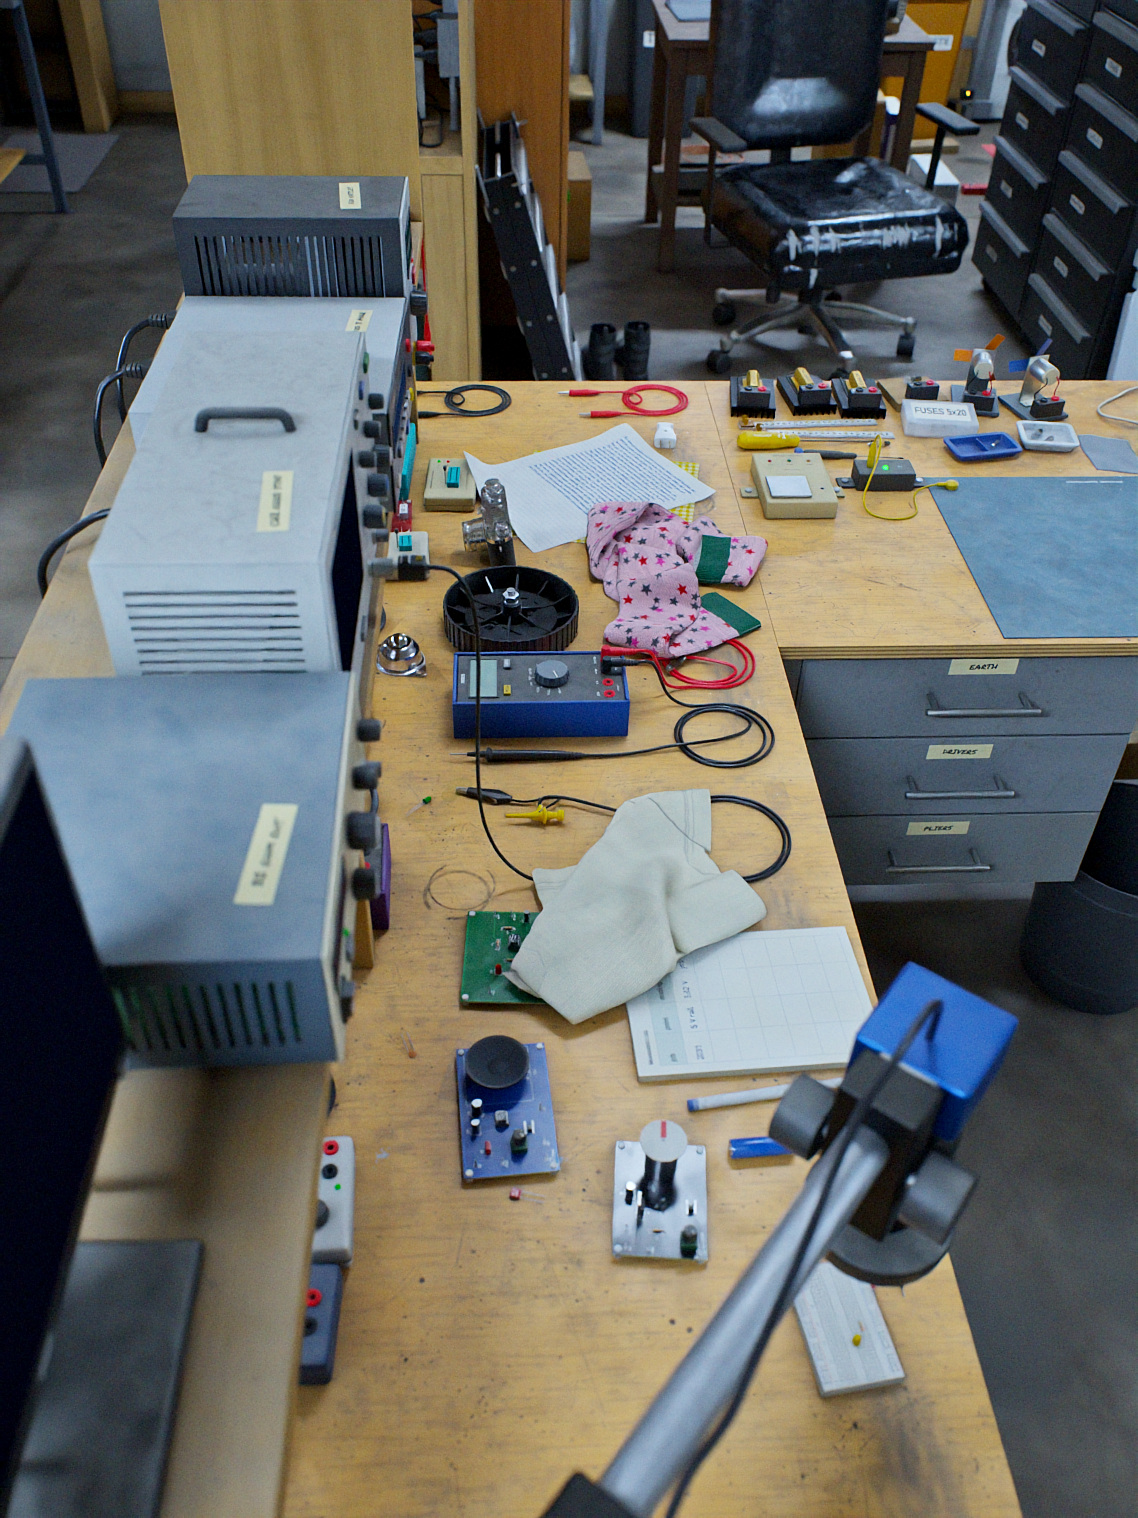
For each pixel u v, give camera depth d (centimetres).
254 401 87.7
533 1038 105.8
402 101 152.9
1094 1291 180.9
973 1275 182.3
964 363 409.8
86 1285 57.3
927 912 233.8
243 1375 55.5
